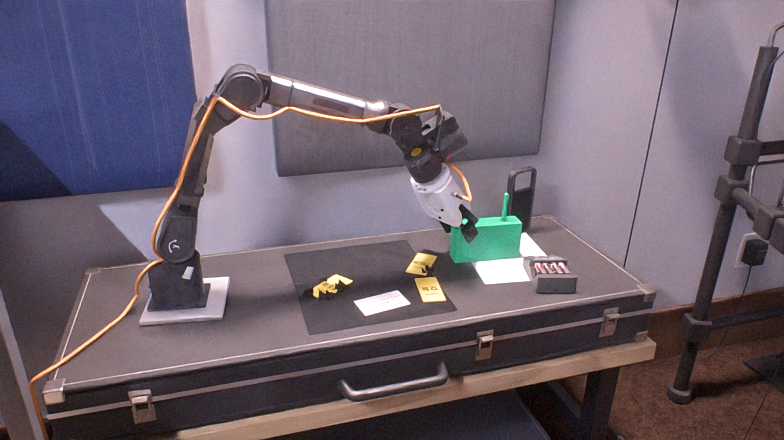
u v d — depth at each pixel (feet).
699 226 5.444
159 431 2.968
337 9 3.588
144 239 3.979
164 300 3.339
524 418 4.624
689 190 5.232
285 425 3.143
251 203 4.098
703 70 4.764
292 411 3.164
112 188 3.625
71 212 3.770
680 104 4.831
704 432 5.029
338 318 3.296
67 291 3.965
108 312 3.339
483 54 3.976
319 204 4.250
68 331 3.161
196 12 3.525
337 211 4.313
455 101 4.053
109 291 3.554
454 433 4.471
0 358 3.506
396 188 4.379
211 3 3.530
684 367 5.257
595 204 4.984
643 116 4.770
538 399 5.412
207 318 3.256
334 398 3.209
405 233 4.359
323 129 3.861
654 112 4.787
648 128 4.832
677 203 5.251
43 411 4.261
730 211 4.624
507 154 4.348
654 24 4.465
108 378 2.805
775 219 3.907
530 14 3.962
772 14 4.745
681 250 5.498
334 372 3.140
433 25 3.798
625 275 3.785
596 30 4.343
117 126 3.487
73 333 3.145
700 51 4.683
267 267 3.853
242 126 3.872
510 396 4.862
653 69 4.621
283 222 4.224
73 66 3.294
